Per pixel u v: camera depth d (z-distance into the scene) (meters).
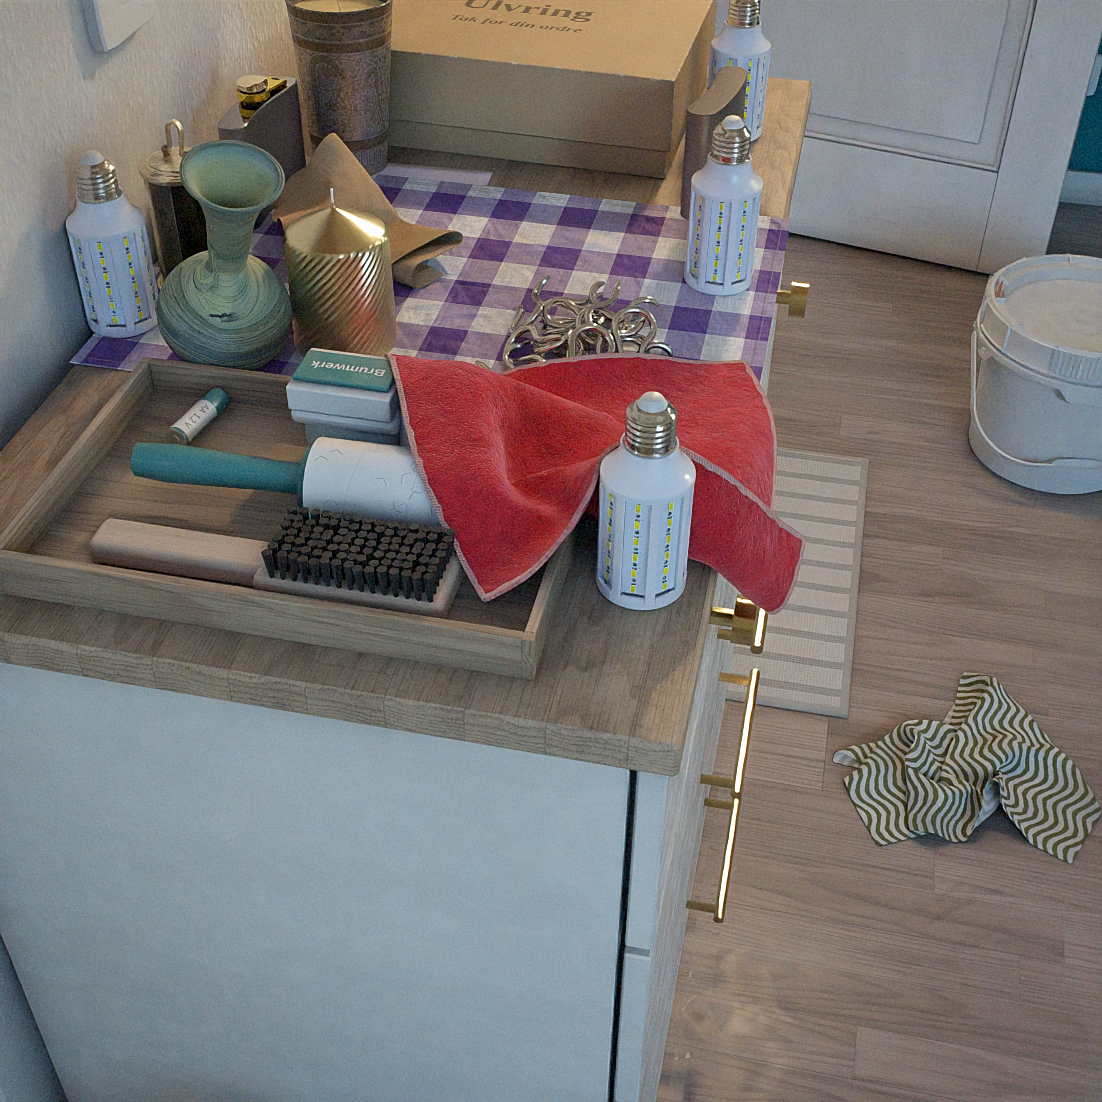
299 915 0.884
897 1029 1.538
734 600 1.486
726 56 1.187
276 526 0.823
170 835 0.859
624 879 0.815
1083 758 1.834
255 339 0.915
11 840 0.899
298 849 0.840
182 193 0.960
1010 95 2.551
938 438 2.364
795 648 1.974
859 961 1.602
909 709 1.897
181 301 0.905
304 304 0.937
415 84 1.177
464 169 1.189
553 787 0.756
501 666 0.739
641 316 0.971
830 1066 1.504
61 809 0.866
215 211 0.839
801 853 1.715
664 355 0.975
